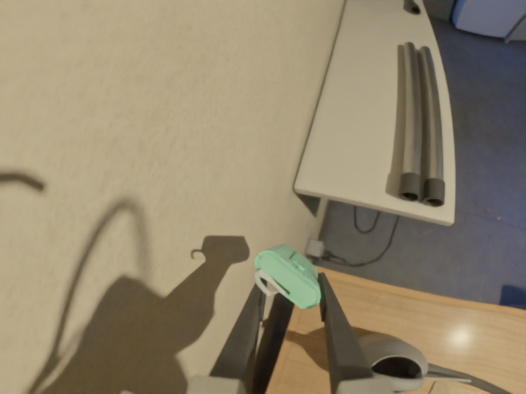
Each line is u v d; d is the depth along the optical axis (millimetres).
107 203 116
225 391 77
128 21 93
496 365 307
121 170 121
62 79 73
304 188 465
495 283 929
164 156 150
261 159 303
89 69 85
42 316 79
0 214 59
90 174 103
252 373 110
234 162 240
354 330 415
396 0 660
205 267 228
